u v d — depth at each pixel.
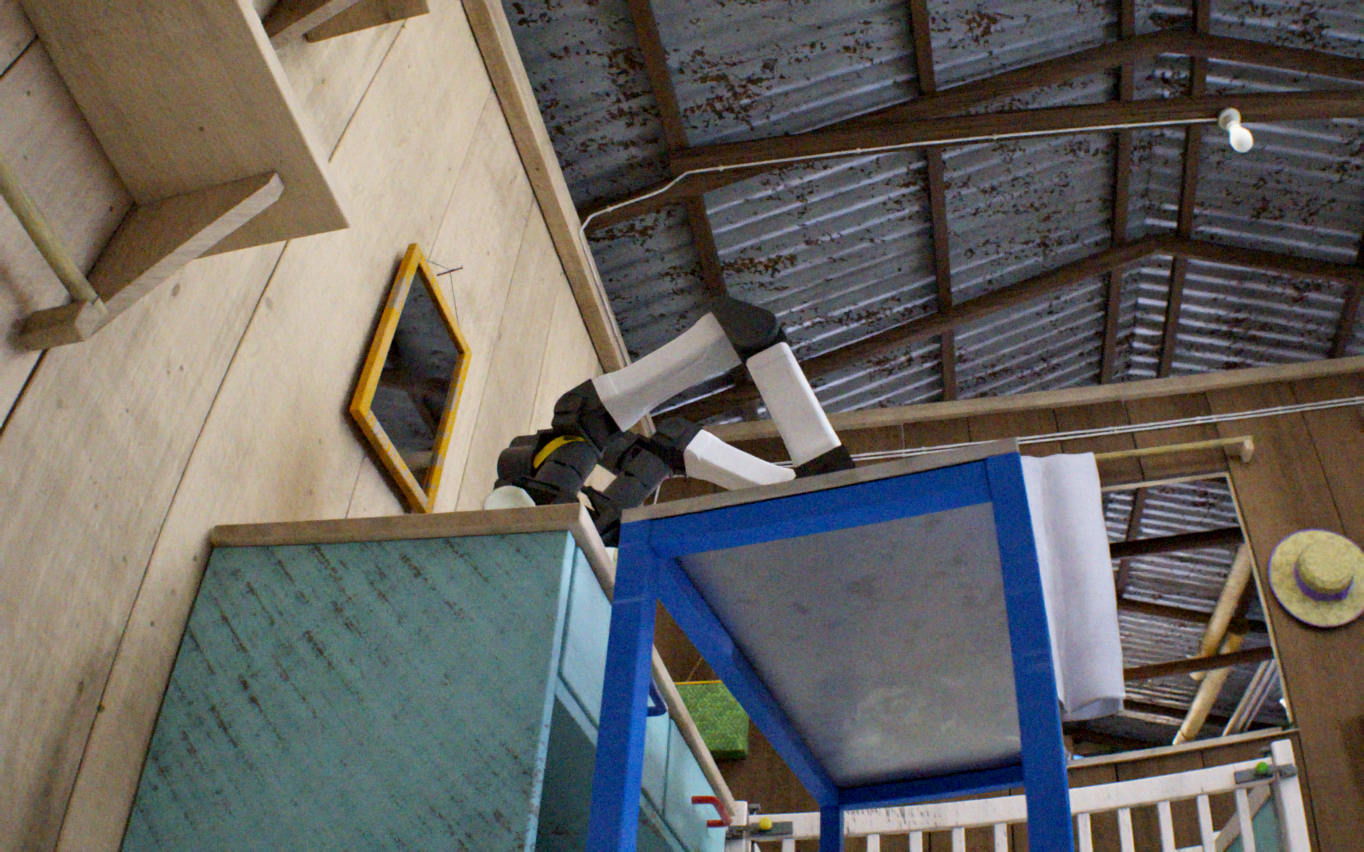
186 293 1.185
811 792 1.413
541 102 2.627
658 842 1.329
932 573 1.018
